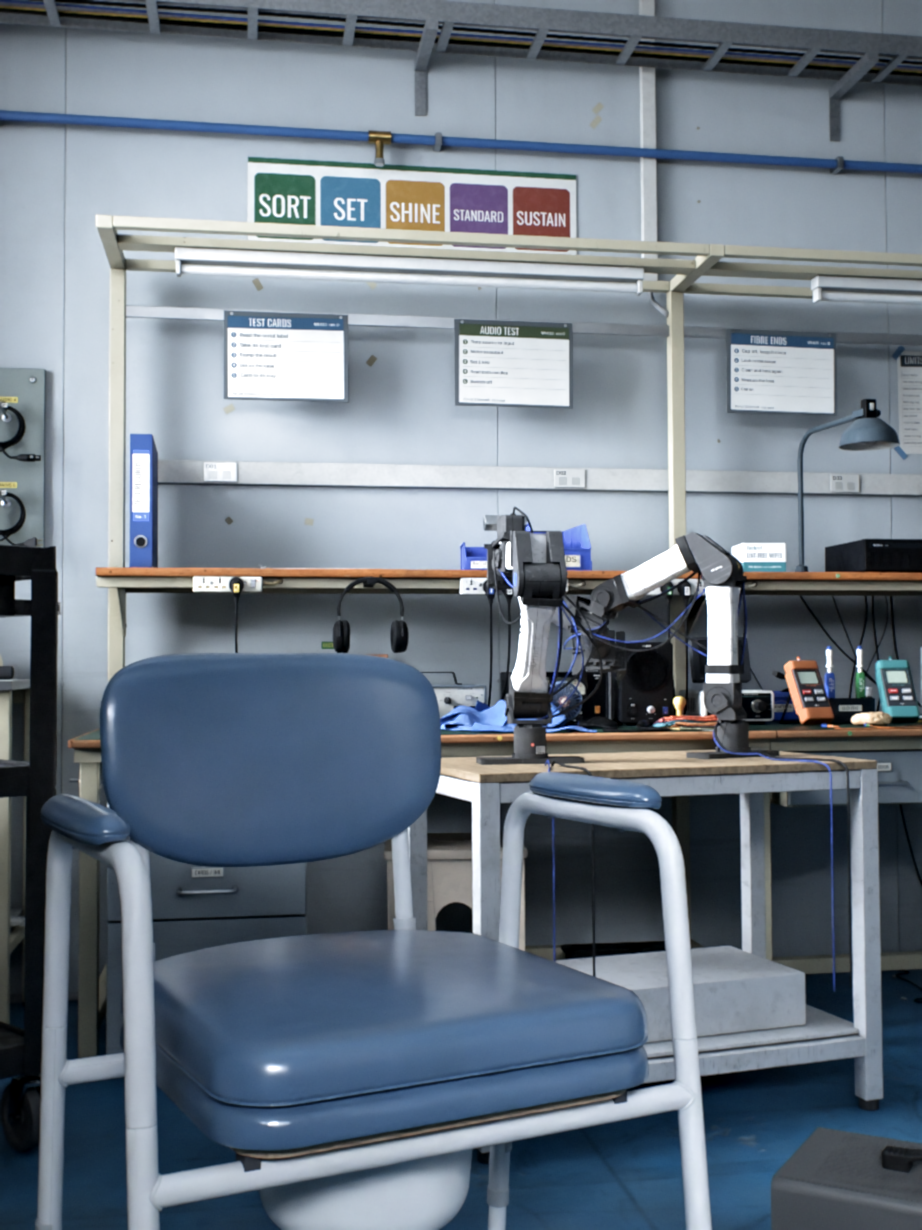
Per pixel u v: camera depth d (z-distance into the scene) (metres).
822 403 3.748
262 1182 1.148
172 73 3.605
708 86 3.849
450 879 2.971
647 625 3.758
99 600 3.521
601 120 3.794
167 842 1.567
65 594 3.508
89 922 2.822
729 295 3.835
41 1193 1.443
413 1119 1.170
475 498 3.693
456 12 3.491
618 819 1.466
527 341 3.619
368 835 1.688
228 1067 1.133
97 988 2.825
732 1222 2.054
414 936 1.570
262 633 3.586
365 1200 1.292
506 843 1.685
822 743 3.045
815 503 3.852
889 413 3.901
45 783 2.369
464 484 3.671
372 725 1.706
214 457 3.583
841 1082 2.746
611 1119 1.314
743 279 3.843
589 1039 1.258
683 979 1.374
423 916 2.694
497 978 1.350
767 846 3.068
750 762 2.567
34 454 3.427
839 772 2.572
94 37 3.576
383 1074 1.160
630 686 3.274
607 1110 1.311
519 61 3.762
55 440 3.519
